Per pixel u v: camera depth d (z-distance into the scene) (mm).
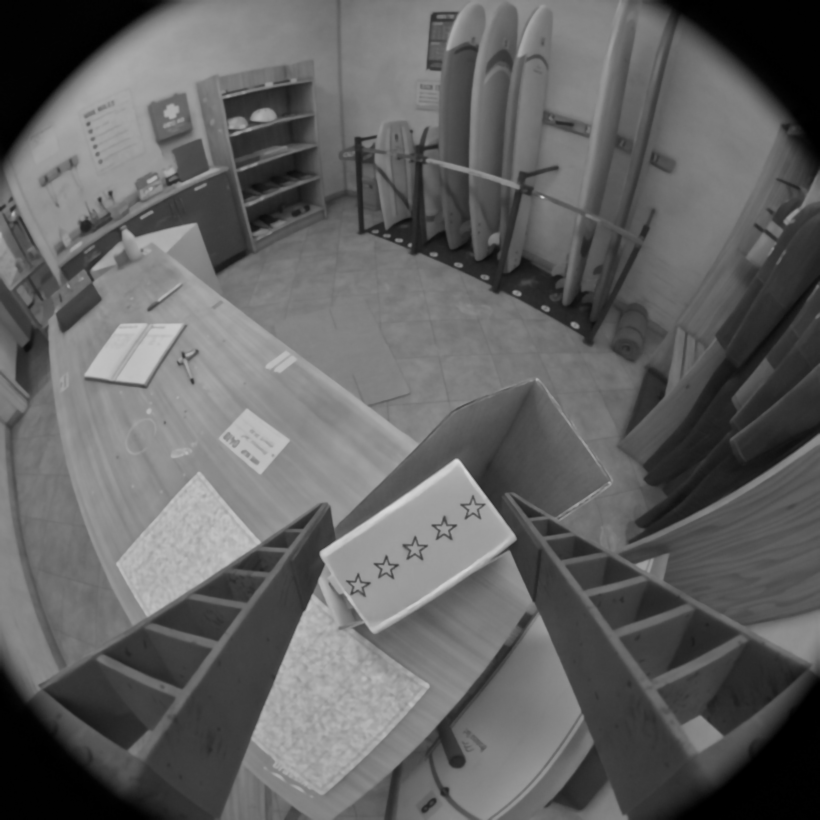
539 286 2446
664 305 2080
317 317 2110
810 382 319
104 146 1155
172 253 1375
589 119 1487
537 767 408
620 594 59
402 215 2854
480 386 1847
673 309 2040
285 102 2060
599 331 2203
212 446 564
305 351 1938
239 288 2327
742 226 979
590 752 727
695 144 1120
